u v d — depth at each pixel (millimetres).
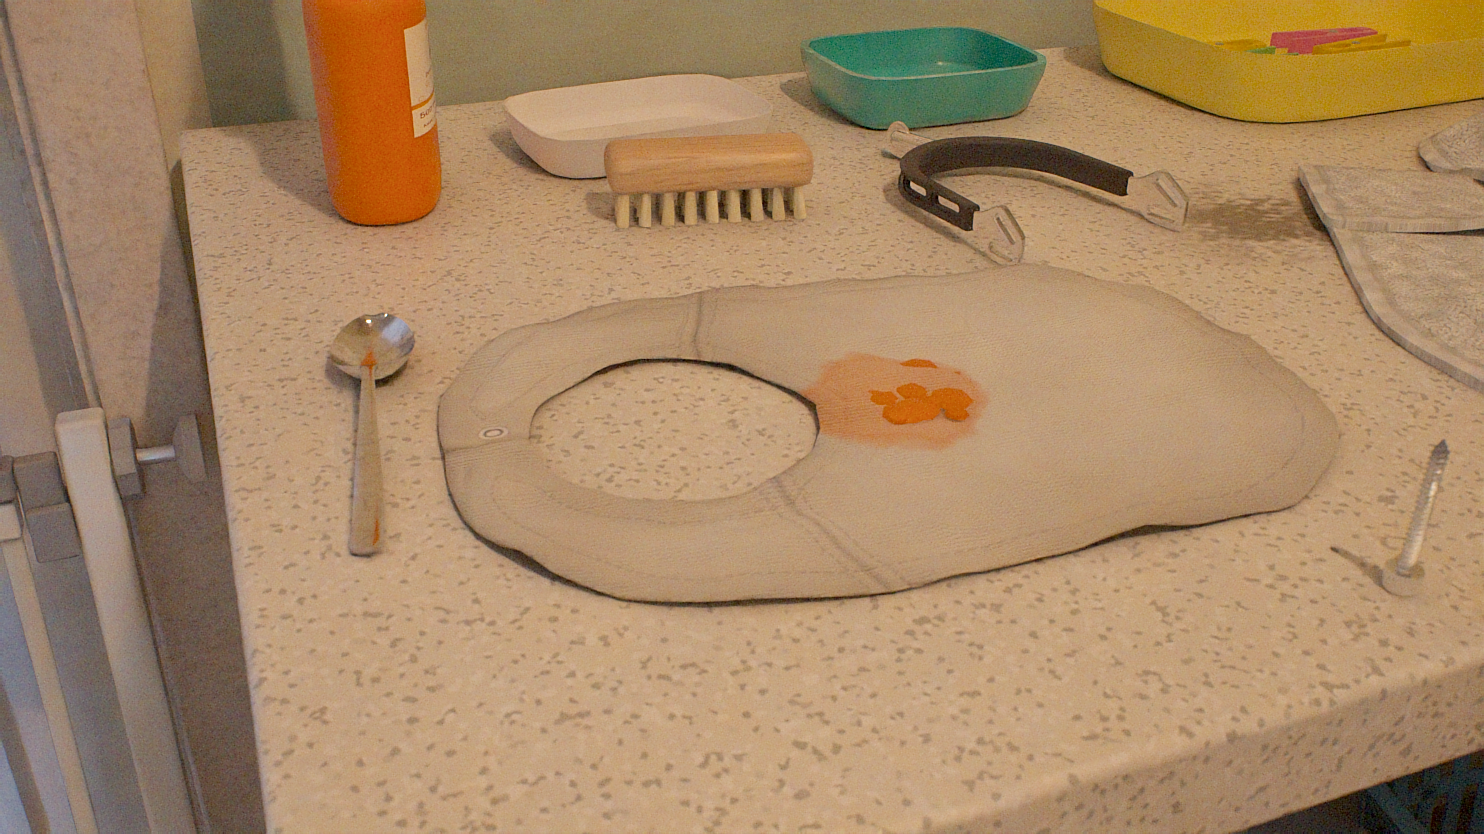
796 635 345
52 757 956
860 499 395
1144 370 469
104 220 717
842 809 292
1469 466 422
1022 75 722
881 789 298
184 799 822
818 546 374
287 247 568
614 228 591
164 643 844
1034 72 726
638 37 794
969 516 388
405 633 344
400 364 456
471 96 774
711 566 366
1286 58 708
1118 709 321
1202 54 734
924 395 451
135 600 772
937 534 381
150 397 770
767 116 670
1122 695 326
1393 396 462
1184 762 314
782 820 289
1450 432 441
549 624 347
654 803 293
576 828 287
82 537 750
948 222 582
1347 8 914
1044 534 380
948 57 801
